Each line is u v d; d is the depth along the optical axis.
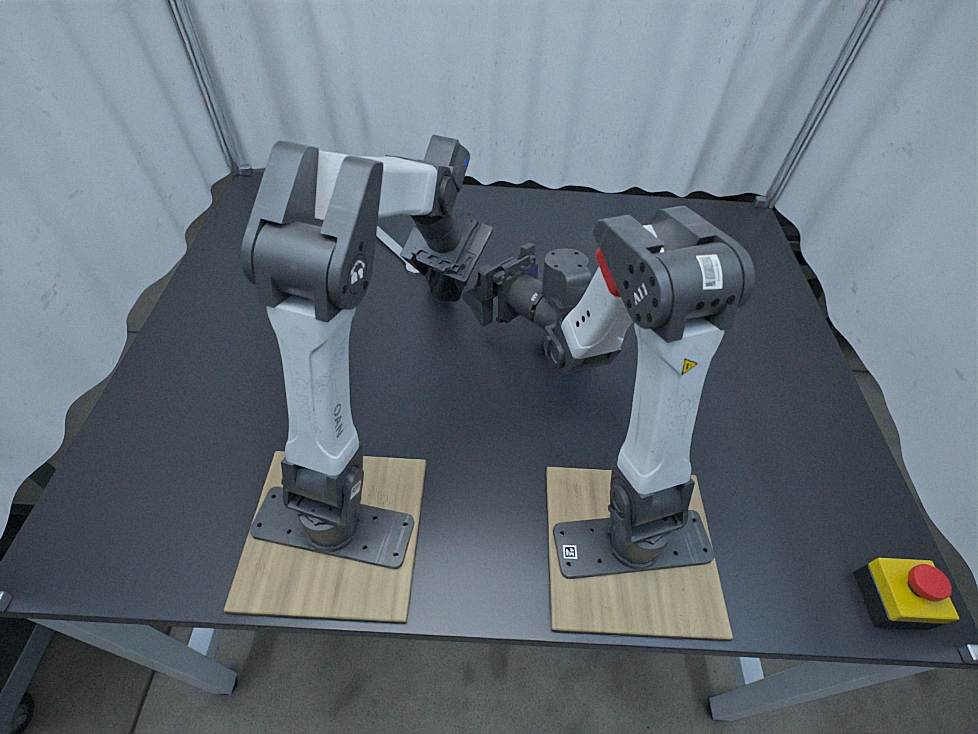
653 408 0.520
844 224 0.988
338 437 0.559
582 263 0.692
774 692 0.993
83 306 0.784
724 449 0.804
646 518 0.589
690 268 0.435
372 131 1.124
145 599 0.638
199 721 1.200
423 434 0.797
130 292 0.922
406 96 1.082
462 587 0.663
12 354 0.696
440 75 1.042
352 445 0.587
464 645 1.320
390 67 1.045
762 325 0.970
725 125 1.110
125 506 0.708
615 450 0.794
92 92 0.776
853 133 0.993
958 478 0.709
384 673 1.274
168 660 0.950
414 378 0.861
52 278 0.725
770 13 0.948
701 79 1.034
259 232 0.440
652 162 1.171
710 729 1.233
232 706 1.220
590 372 0.885
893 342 0.862
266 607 0.629
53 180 0.739
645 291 0.448
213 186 2.459
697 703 1.264
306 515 0.625
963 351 0.733
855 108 0.981
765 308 0.998
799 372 0.905
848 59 0.958
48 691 1.222
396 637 0.642
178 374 0.845
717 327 0.471
